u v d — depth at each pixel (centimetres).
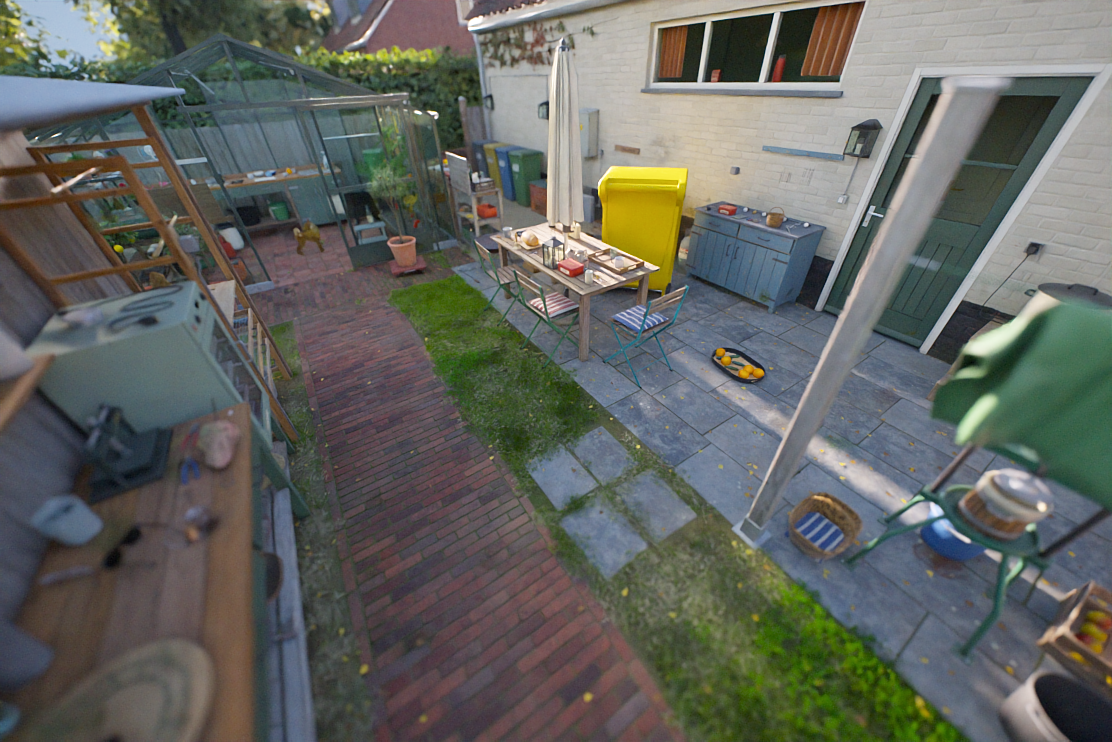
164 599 120.7
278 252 612.1
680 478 252.7
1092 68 233.4
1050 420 108.2
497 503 242.6
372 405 318.9
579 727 158.7
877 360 345.7
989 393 111.4
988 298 298.6
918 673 169.2
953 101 99.2
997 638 178.5
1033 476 151.3
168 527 137.0
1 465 132.2
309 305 464.5
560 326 408.5
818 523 224.0
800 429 168.5
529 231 431.1
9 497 130.3
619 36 507.4
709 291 460.8
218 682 103.5
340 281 517.3
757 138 407.5
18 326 161.8
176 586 123.7
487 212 549.3
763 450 269.3
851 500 236.7
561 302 345.5
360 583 206.8
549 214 356.7
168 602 119.9
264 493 218.6
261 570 142.6
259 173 649.3
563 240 404.8
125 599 121.0
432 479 258.5
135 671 102.7
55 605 120.3
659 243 407.3
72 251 218.2
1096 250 254.7
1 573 118.9
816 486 245.2
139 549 134.0
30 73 619.9
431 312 437.0
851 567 204.8
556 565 211.0
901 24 292.9
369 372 355.1
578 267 329.6
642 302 360.9
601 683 169.8
